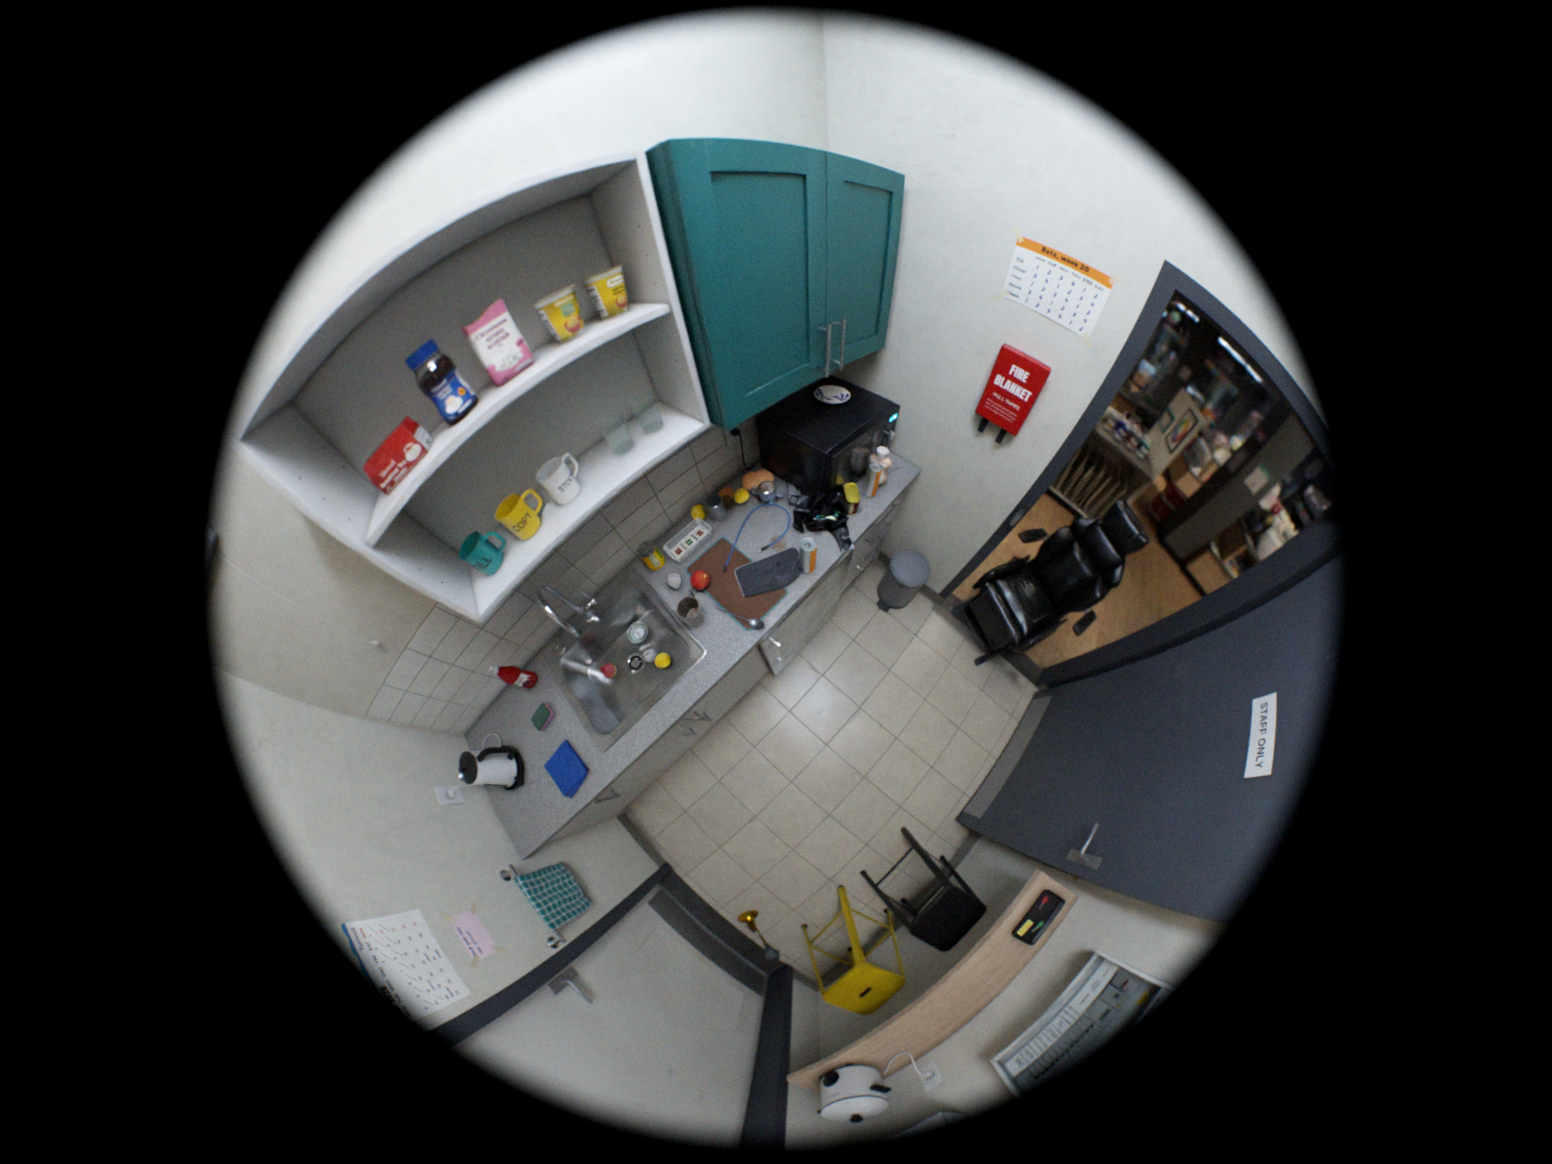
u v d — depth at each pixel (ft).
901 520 5.572
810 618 4.713
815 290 1.900
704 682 3.130
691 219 0.964
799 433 3.417
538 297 1.239
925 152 0.950
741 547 3.863
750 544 3.874
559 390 1.873
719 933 3.547
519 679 2.895
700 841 4.539
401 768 1.484
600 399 2.211
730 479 4.395
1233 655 0.972
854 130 1.003
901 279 2.377
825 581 3.942
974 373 2.696
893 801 4.694
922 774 4.866
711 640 3.339
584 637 3.459
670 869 4.165
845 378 4.129
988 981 1.059
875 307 2.540
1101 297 1.069
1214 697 1.057
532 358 1.295
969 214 1.311
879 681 5.793
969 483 3.867
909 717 5.408
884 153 1.143
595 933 1.864
